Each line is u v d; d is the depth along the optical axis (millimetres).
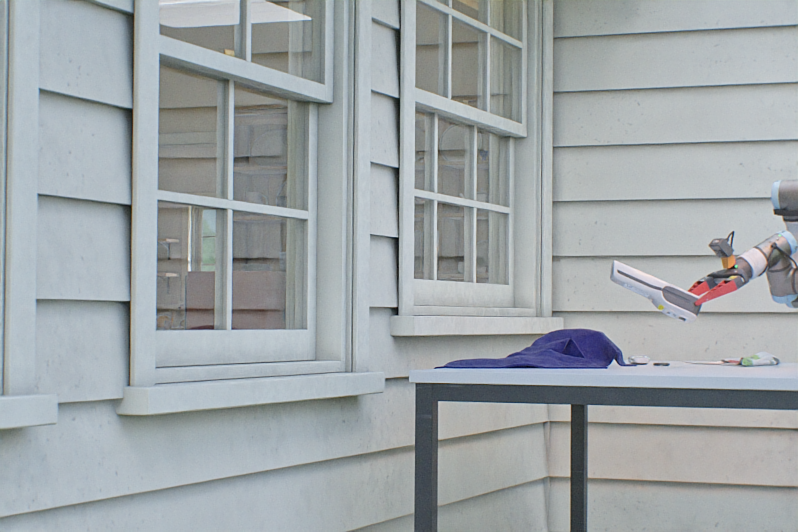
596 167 5391
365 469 4100
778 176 5184
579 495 4862
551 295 5388
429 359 4466
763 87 5218
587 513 4891
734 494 5209
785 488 5158
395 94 4250
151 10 3127
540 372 3681
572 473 4871
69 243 2923
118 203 3068
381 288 4172
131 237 3113
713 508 5226
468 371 3714
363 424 4073
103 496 3000
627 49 5370
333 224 3982
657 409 5292
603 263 5378
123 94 3071
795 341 5153
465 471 4724
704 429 5250
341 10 3991
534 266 5315
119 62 3071
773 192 4143
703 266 5264
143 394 3049
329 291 3980
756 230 5203
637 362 4321
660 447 5291
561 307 5408
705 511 5233
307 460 3770
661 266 5311
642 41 5356
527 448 5242
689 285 5272
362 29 4020
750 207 5219
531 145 5327
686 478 5249
